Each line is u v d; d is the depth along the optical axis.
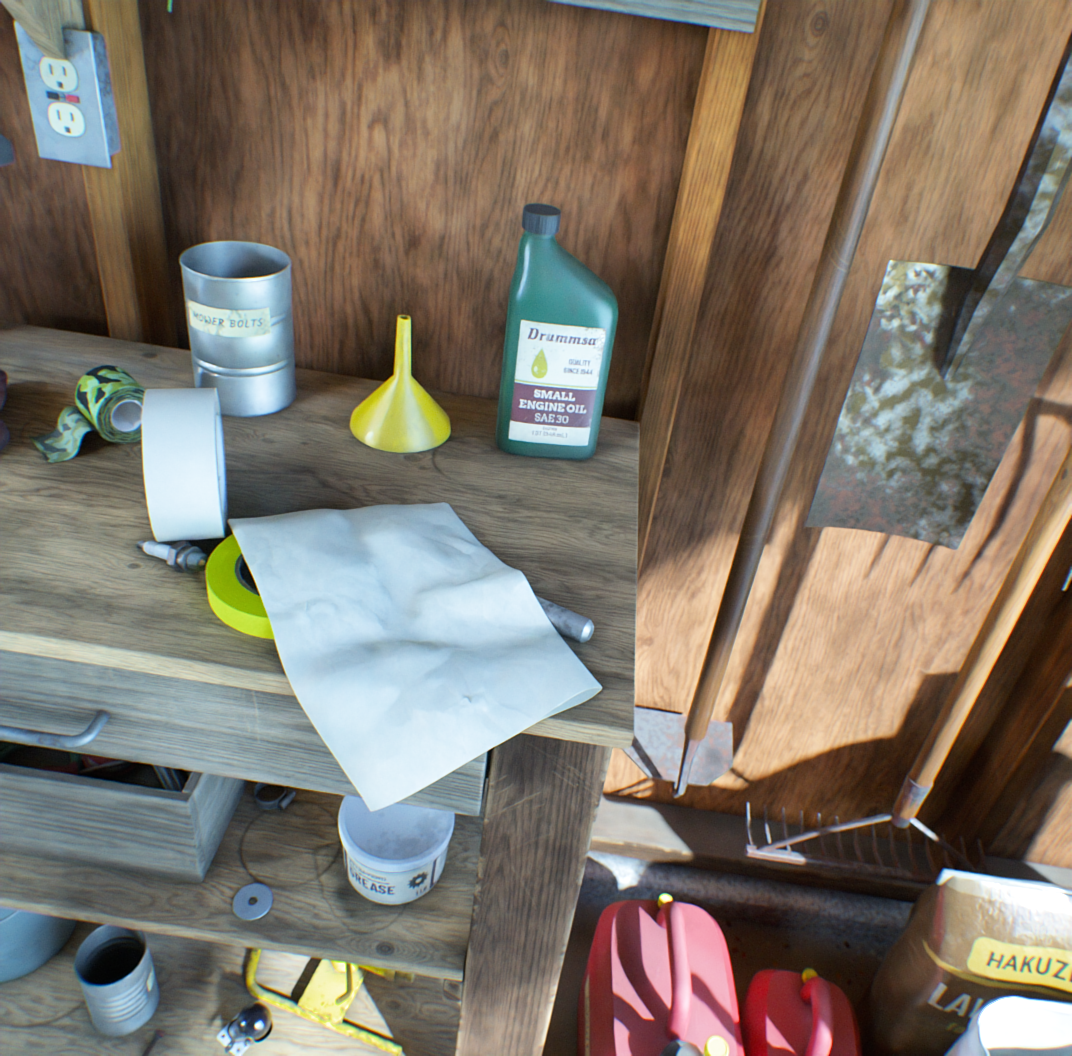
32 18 0.754
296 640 0.632
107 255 0.951
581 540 0.797
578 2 0.764
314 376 0.984
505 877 0.750
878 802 1.435
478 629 0.676
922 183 0.920
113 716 0.679
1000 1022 1.030
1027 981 1.058
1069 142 0.703
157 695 0.662
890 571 1.188
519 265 0.805
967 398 0.887
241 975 1.127
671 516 1.172
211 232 1.017
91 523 0.729
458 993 0.858
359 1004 1.117
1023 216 0.737
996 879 1.045
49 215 1.024
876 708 1.324
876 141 0.736
